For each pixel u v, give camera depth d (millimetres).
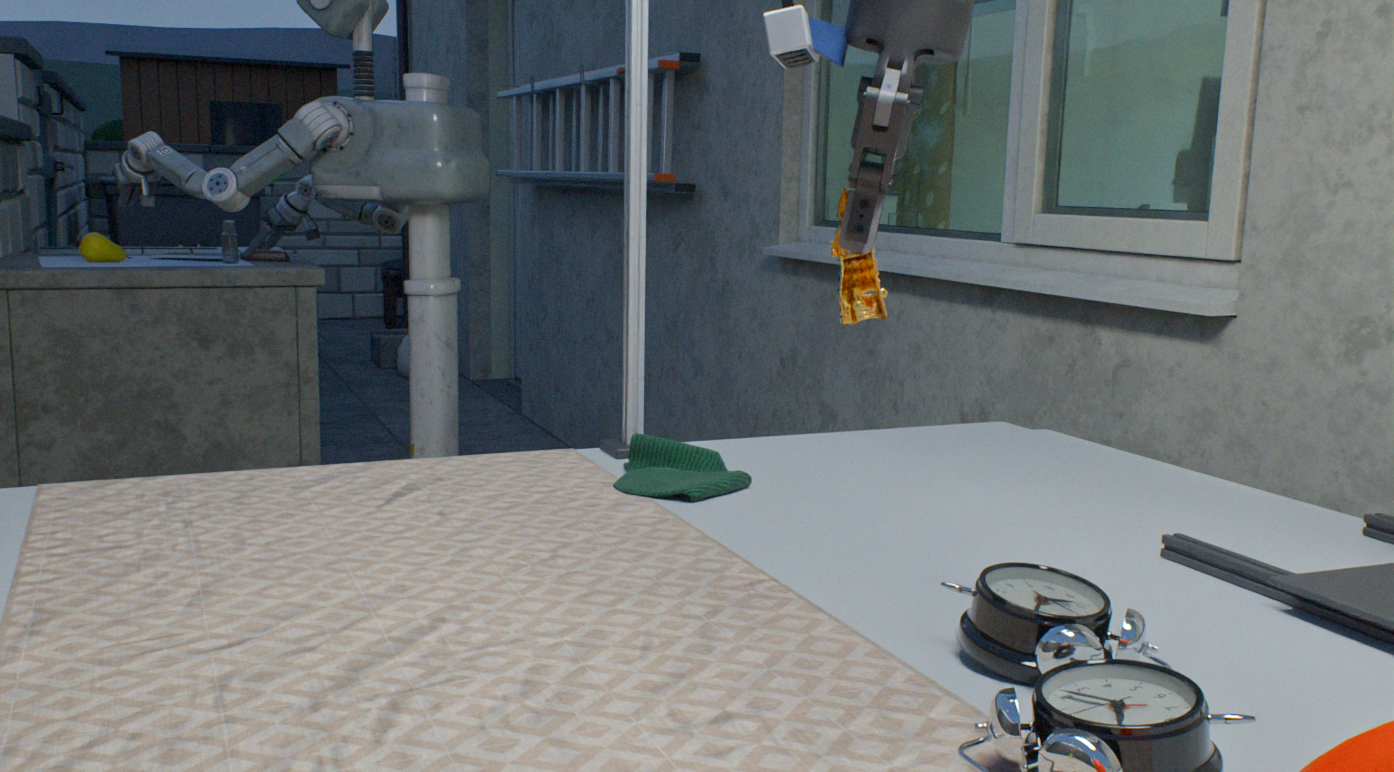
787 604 999
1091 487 1402
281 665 864
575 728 772
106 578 1042
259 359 2986
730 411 3630
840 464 1492
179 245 6350
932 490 1375
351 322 9015
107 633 921
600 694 822
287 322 2996
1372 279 1725
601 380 4674
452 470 1427
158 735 759
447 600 997
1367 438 1741
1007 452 1573
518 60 6334
